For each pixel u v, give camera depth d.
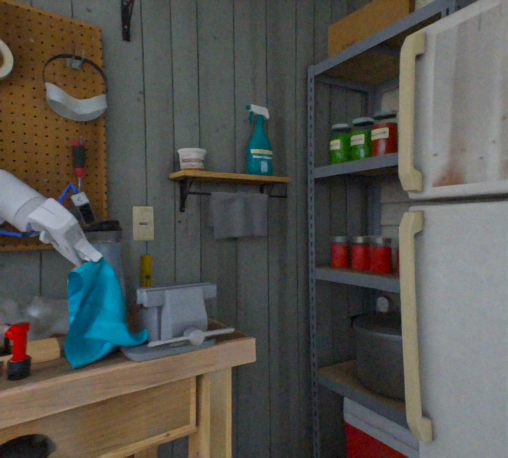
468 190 0.873
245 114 1.590
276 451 1.648
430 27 0.953
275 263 1.660
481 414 0.864
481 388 0.861
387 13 1.494
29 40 1.183
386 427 1.496
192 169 1.348
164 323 0.742
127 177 1.338
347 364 1.789
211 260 1.500
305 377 1.736
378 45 1.489
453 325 0.902
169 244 1.412
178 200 1.432
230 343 0.848
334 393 1.828
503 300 0.821
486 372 0.851
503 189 0.821
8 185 0.796
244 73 1.590
